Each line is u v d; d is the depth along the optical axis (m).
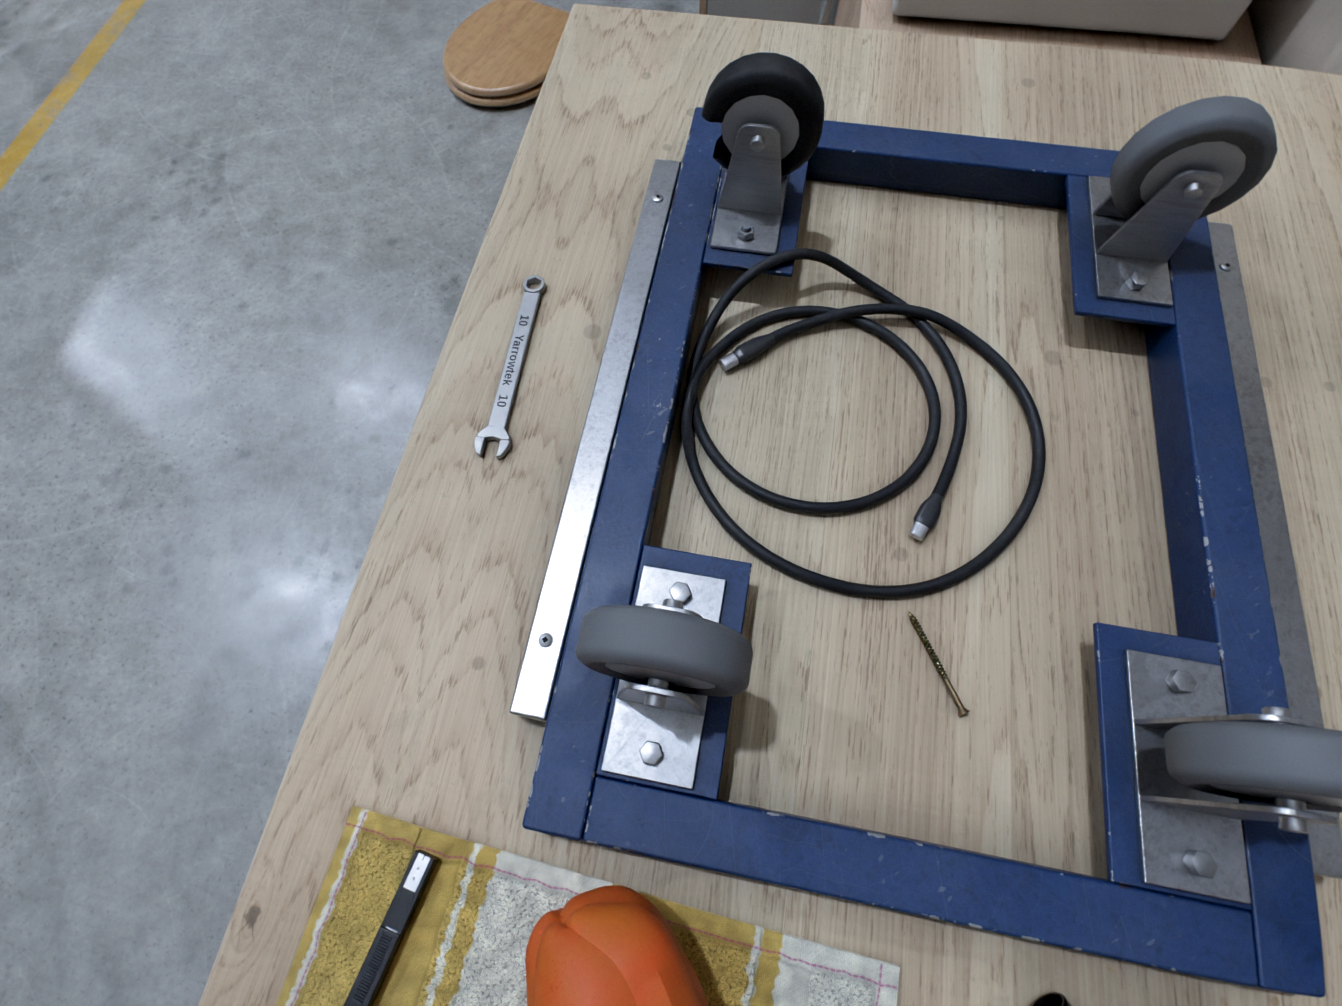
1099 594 0.372
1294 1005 0.296
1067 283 0.457
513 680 0.366
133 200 1.769
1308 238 0.465
